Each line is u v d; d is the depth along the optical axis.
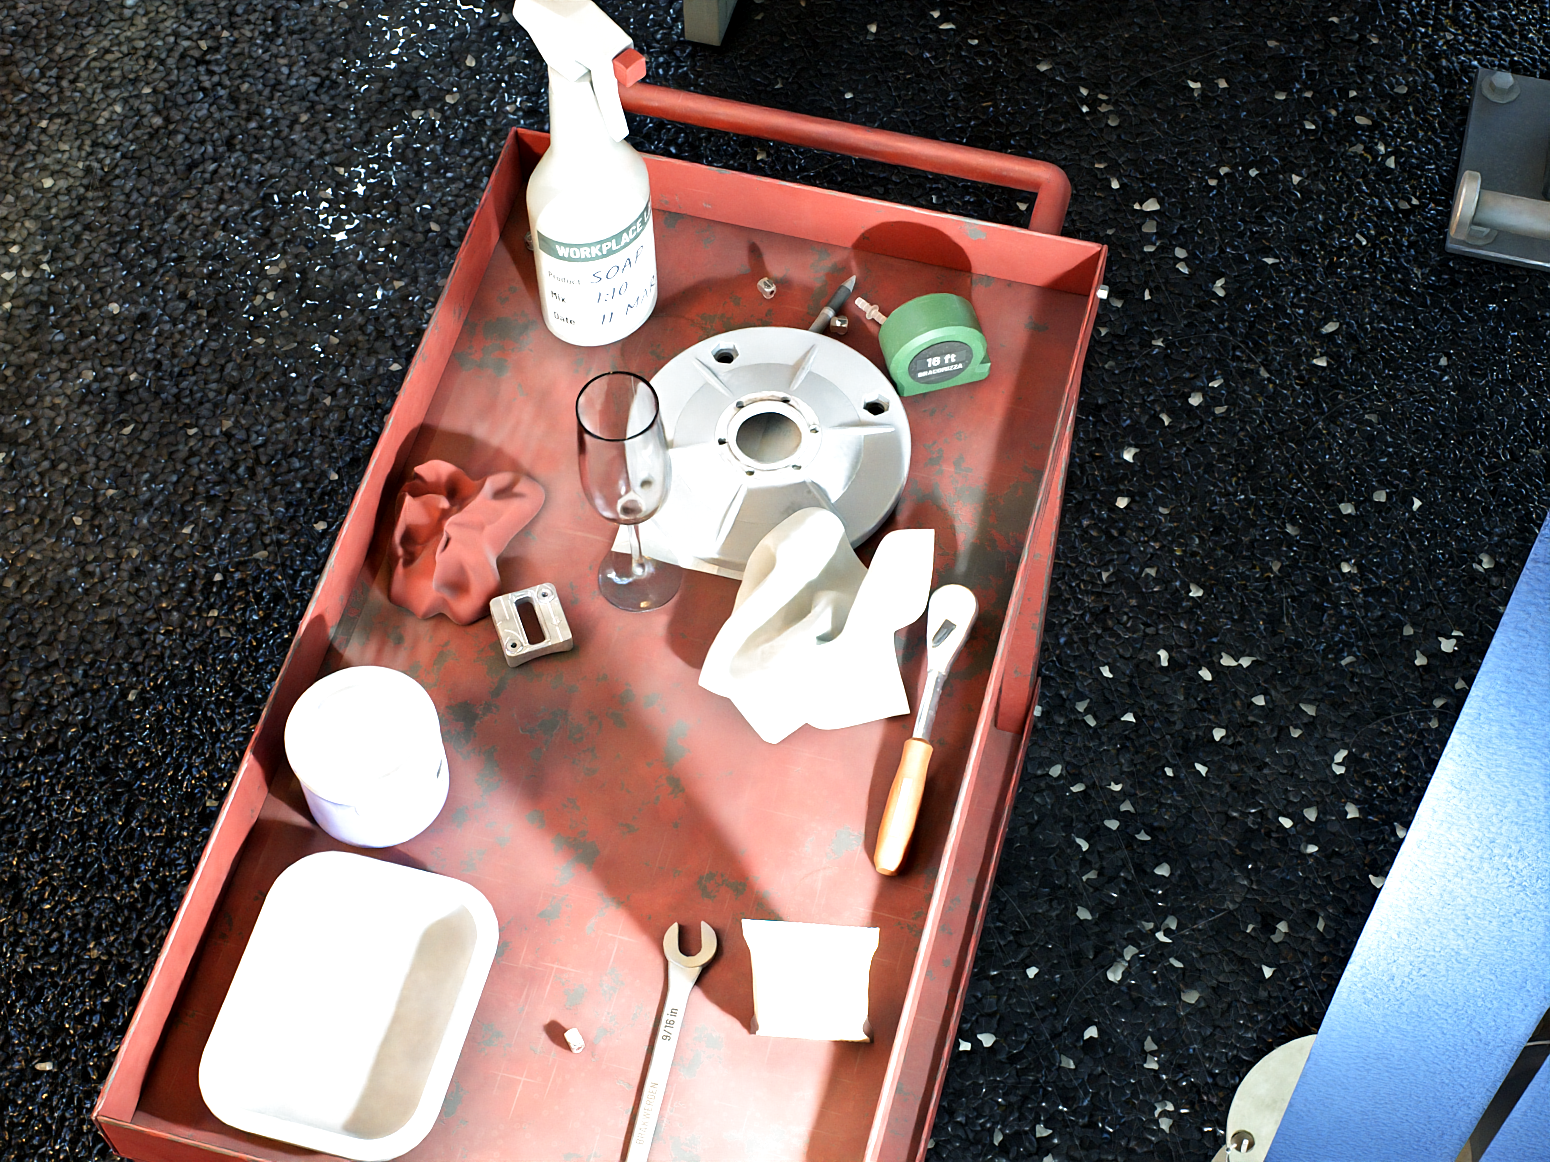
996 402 1.893
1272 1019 2.480
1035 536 1.798
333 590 1.772
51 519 2.793
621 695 1.768
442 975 1.657
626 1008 1.649
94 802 2.614
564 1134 1.605
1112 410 2.855
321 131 3.078
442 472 1.831
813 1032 1.588
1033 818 2.594
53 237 2.997
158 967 1.602
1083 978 2.504
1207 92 3.097
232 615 2.727
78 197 3.028
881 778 1.733
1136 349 2.898
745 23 3.162
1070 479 2.807
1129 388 2.870
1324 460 2.817
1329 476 2.806
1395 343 2.899
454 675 1.777
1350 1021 1.619
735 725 1.755
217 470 2.824
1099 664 2.686
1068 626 2.711
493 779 1.735
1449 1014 1.575
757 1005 1.566
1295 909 2.540
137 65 3.136
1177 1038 2.471
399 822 1.684
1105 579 2.740
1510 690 1.263
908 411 1.890
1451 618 2.711
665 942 1.665
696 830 1.714
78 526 2.788
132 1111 1.610
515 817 1.720
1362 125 3.067
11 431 2.854
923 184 3.026
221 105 3.101
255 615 2.727
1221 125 3.069
